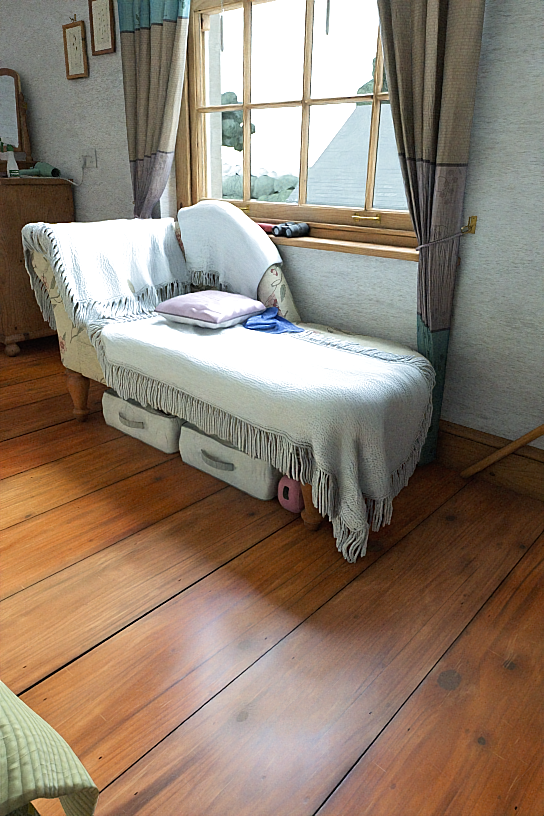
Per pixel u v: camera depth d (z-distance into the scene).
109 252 2.200
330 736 1.054
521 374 1.796
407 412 1.574
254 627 1.303
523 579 1.479
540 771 1.000
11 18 3.107
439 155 1.662
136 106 2.506
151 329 2.012
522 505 1.816
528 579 1.480
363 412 1.437
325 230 2.243
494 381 1.859
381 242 2.097
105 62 2.697
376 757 1.017
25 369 2.933
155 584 1.431
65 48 2.831
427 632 1.300
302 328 2.042
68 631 1.279
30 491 1.828
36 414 2.401
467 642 1.274
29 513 1.711
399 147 1.746
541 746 1.044
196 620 1.319
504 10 1.564
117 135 2.780
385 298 2.044
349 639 1.275
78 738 1.039
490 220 1.735
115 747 1.024
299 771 0.991
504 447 1.838
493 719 1.094
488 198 1.722
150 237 2.350
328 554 1.559
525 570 1.514
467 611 1.366
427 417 1.673
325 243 2.116
